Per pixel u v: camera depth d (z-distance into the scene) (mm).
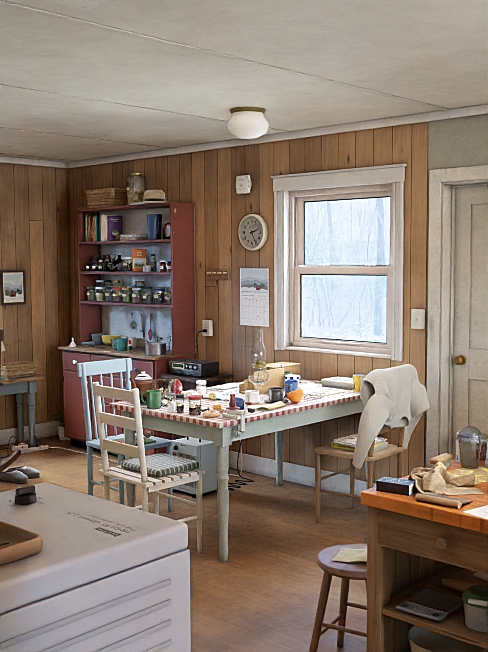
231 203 6286
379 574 2946
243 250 6232
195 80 4155
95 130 5744
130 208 6823
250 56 3668
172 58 3697
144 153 6884
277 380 5293
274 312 6041
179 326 6501
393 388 4803
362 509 5363
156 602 1205
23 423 7311
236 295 6308
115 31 3232
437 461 3193
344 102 4763
